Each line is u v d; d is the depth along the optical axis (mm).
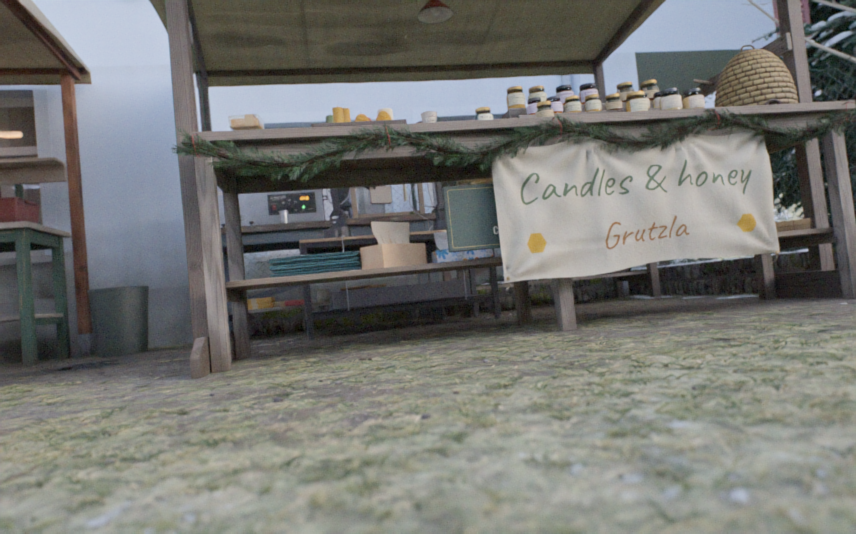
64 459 897
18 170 4031
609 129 2303
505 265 2128
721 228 2273
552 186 2166
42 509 659
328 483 641
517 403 962
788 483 513
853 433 638
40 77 4230
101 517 607
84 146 4312
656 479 555
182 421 1121
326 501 584
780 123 2435
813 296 2715
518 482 582
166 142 4411
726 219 2284
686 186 2249
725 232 2271
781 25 2800
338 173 2625
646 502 477
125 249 4314
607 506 501
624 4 4227
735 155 2315
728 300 3150
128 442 975
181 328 4339
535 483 575
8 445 1031
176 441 944
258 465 746
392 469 667
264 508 559
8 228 3506
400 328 3493
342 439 837
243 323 2489
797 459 572
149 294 4317
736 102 2554
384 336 2925
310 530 514
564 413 826
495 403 947
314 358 2131
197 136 1924
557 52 4743
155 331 4309
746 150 2317
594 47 4785
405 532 488
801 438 636
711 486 524
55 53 3873
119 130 4360
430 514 522
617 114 2268
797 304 2434
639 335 1826
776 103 2501
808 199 2733
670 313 2567
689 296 3996
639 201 2202
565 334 2085
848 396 793
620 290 4722
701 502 490
